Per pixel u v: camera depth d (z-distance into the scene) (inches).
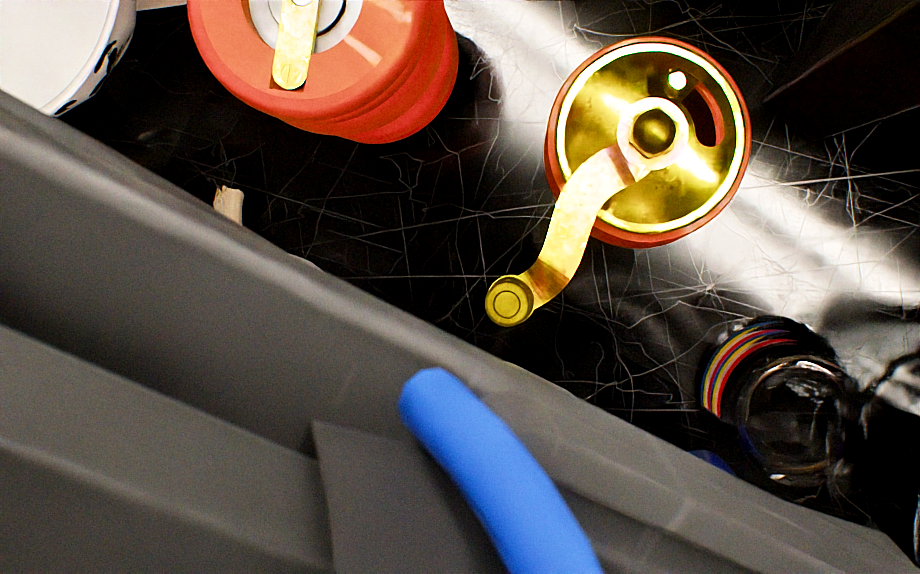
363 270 15.51
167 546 2.17
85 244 2.87
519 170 15.21
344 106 10.38
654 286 15.10
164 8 15.61
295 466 2.54
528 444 3.03
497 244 15.30
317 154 15.49
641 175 10.53
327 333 3.08
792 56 14.77
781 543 3.32
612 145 10.52
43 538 2.11
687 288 15.06
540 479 2.33
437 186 15.34
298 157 15.52
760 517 3.43
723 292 15.01
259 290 3.00
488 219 15.29
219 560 2.20
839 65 10.47
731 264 14.99
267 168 15.57
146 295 2.95
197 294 2.97
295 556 2.23
